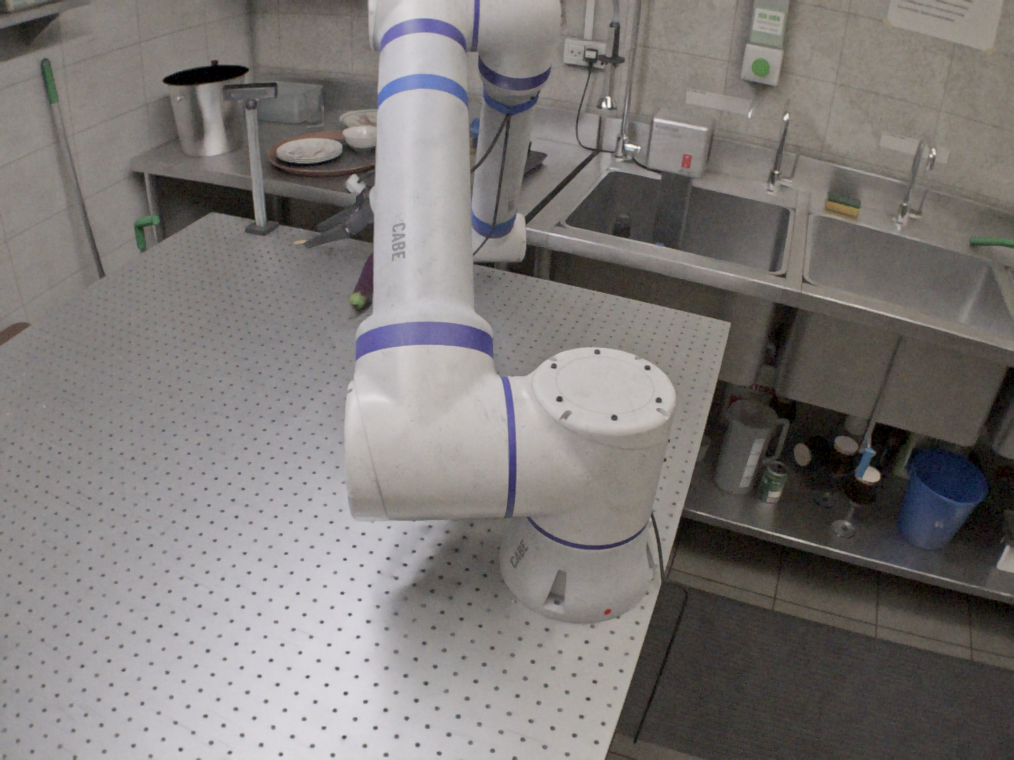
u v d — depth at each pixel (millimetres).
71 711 726
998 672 1694
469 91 2291
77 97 1848
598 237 1668
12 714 706
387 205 870
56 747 685
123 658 798
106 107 1962
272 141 2162
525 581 904
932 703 1632
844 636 1826
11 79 1615
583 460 780
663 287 1687
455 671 831
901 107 1820
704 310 1677
